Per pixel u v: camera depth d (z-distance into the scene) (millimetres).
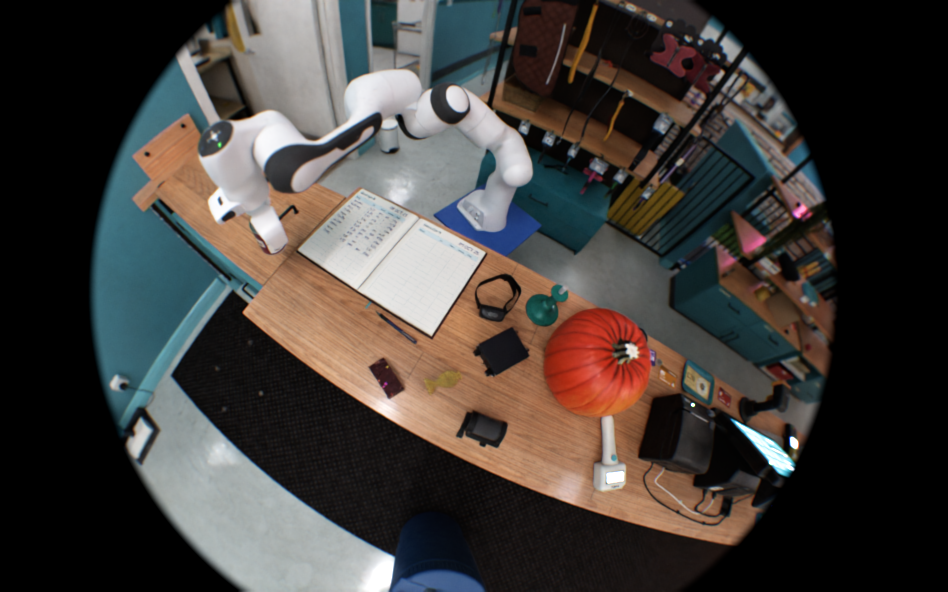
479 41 2883
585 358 523
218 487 1034
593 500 557
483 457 586
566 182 1800
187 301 1298
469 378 668
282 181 372
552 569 1104
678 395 598
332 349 648
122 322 877
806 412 1753
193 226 735
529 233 1127
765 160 1169
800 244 1236
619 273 2109
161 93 643
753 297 1513
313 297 700
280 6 1076
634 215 2193
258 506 1049
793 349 1438
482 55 3192
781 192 976
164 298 1121
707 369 1825
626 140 1471
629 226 2311
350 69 1592
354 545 1063
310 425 1318
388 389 603
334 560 1000
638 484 582
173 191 791
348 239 782
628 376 501
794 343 1402
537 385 682
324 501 1145
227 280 1482
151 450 993
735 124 1551
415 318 704
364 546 1070
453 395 644
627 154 1380
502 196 934
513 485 1328
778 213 2552
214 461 1095
